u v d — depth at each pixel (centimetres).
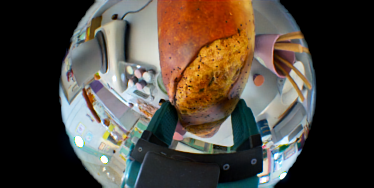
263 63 9.4
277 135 16.3
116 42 13.7
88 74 10.9
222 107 5.4
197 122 7.7
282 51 6.0
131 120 164.4
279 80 10.9
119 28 11.7
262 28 8.3
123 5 9.3
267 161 88.3
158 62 20.7
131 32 16.4
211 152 123.5
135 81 24.7
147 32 16.1
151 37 16.8
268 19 5.6
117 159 242.0
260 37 7.8
